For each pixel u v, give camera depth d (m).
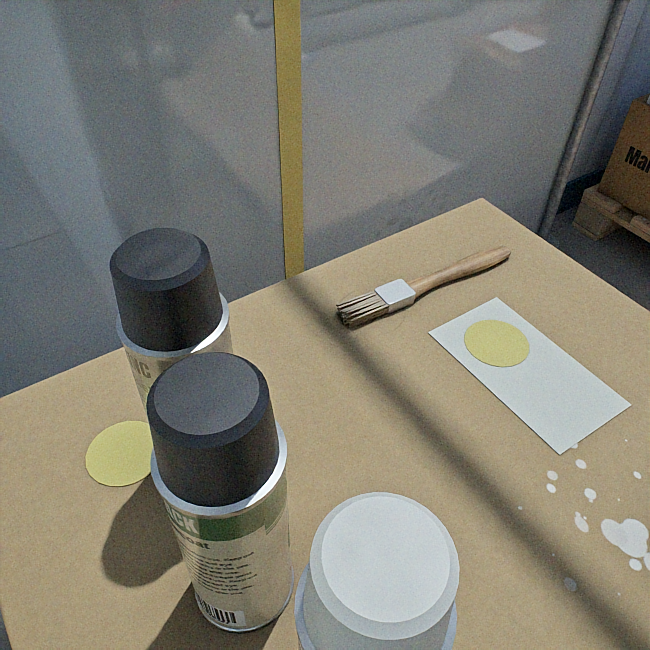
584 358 0.556
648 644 0.388
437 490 0.460
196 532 0.292
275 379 0.532
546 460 0.480
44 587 0.405
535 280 0.631
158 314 0.323
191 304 0.328
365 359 0.550
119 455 0.475
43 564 0.416
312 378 0.534
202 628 0.389
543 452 0.485
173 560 0.419
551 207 1.867
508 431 0.499
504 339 0.569
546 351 0.560
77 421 0.498
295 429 0.496
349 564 0.211
